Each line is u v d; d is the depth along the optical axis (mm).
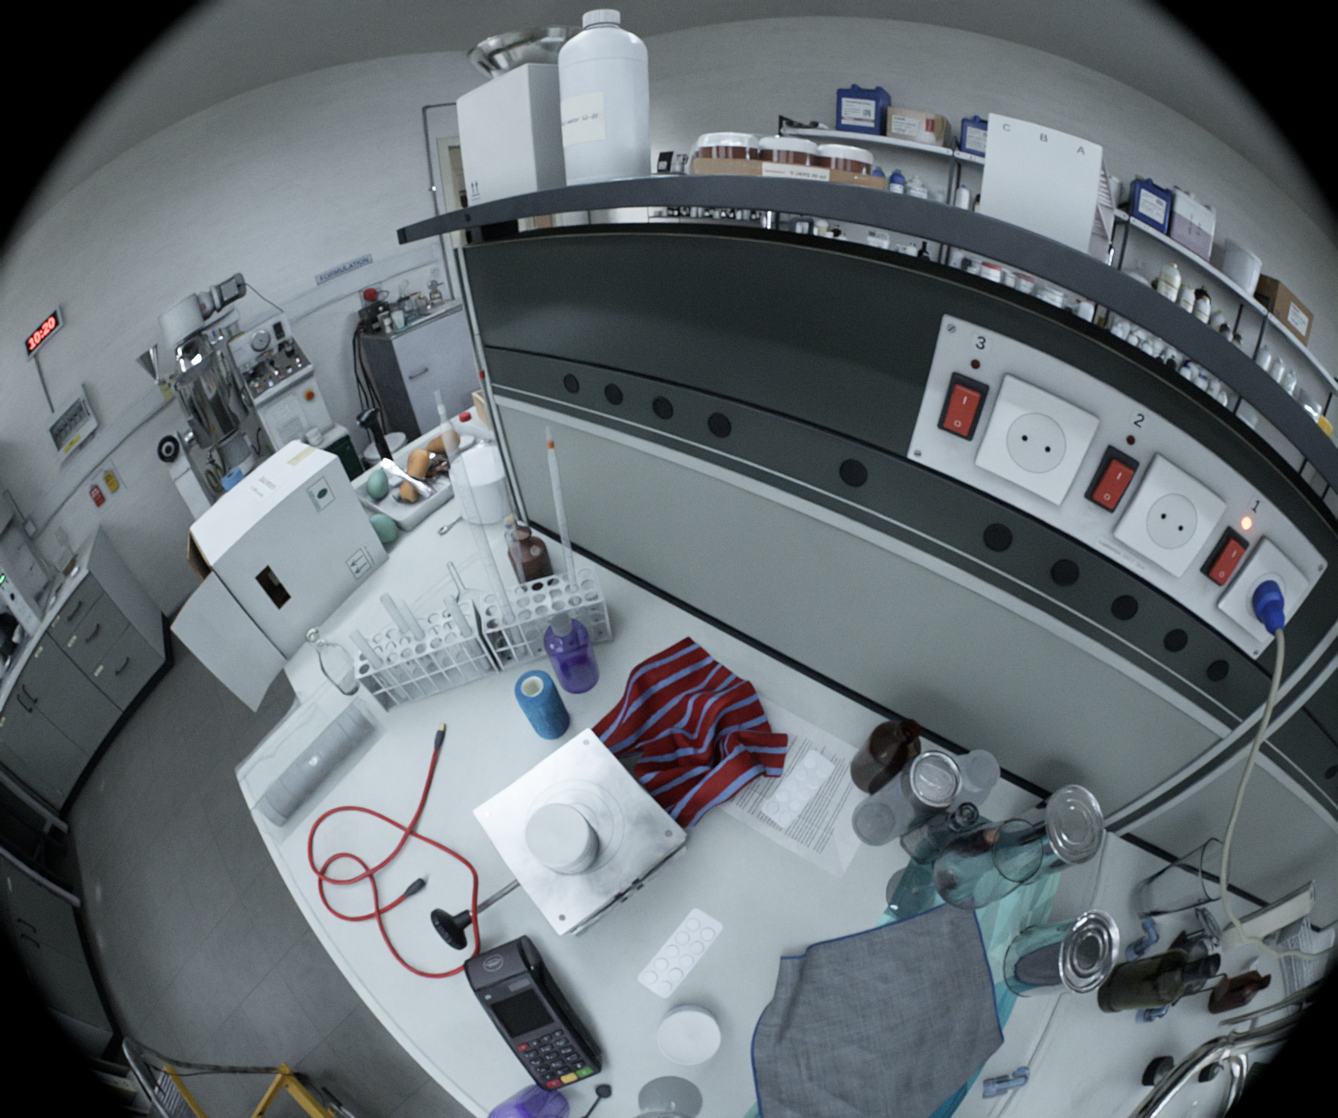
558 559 843
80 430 906
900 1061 292
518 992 343
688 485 580
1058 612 358
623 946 427
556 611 632
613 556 795
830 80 1703
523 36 243
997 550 370
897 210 184
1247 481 158
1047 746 455
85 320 657
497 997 335
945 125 1421
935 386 317
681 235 360
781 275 338
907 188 1925
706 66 1971
